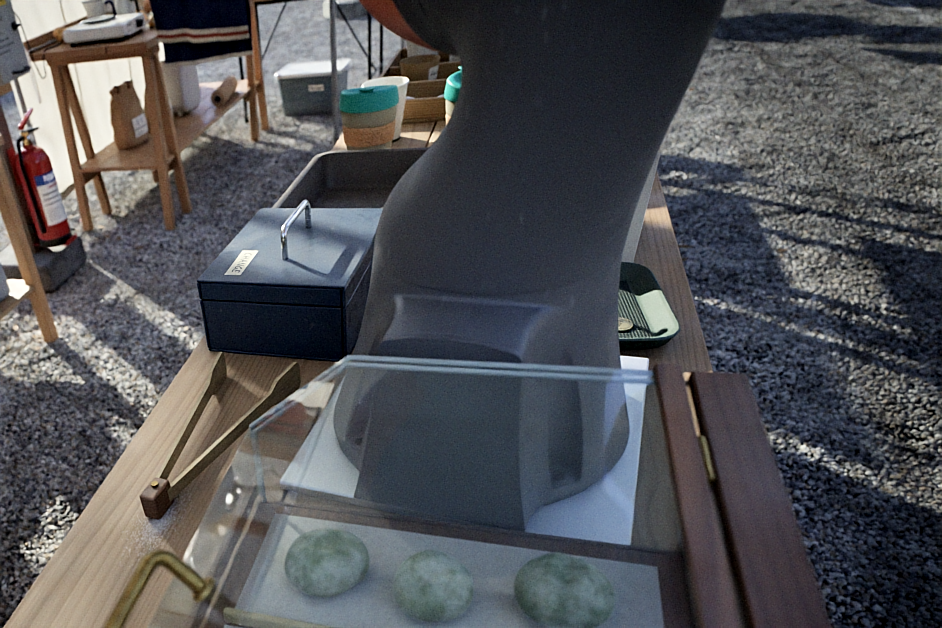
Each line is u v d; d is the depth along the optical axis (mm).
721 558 279
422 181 451
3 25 2575
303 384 711
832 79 3791
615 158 392
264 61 6314
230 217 3492
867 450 1706
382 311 521
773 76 3972
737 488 308
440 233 447
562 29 342
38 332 2834
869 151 3013
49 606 531
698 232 2682
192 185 3946
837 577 1454
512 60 362
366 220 789
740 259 2476
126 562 555
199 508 591
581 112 367
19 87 3165
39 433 2279
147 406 2319
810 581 267
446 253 451
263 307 723
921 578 1430
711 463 323
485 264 443
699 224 2721
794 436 1782
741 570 276
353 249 735
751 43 4513
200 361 774
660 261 798
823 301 2208
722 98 3805
